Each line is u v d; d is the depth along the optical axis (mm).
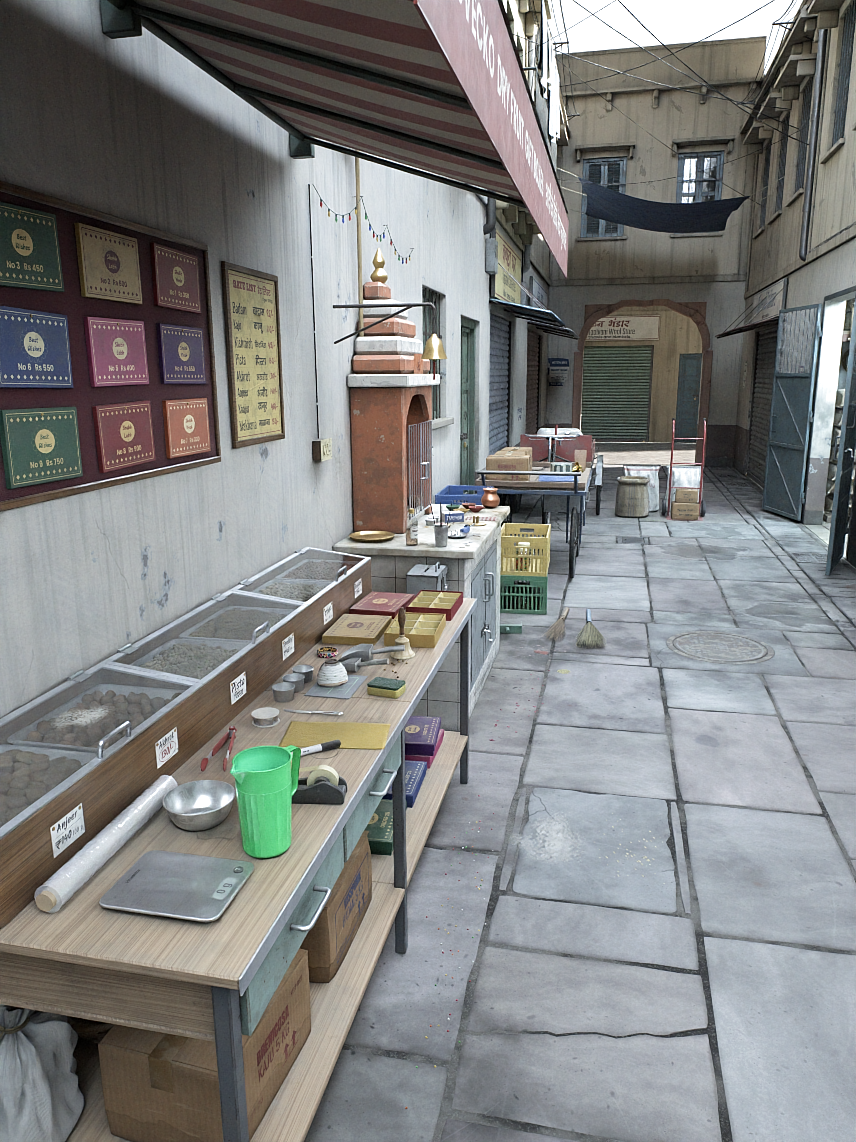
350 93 2159
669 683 4600
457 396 6808
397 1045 2134
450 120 2125
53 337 1873
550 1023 2203
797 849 2996
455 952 2475
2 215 1703
